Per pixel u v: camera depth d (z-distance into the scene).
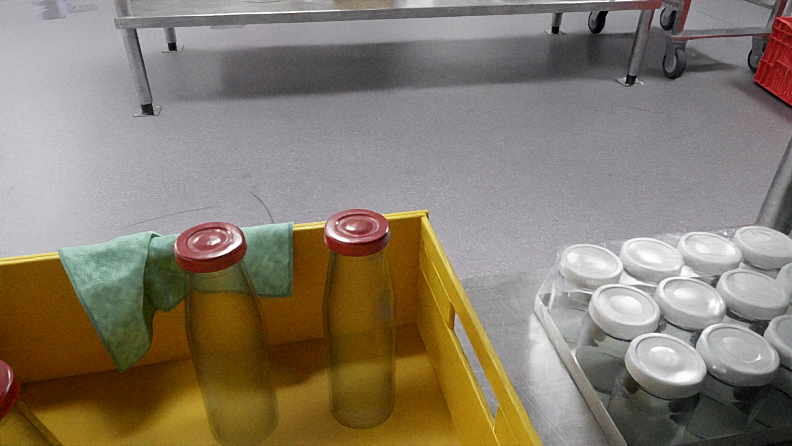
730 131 1.608
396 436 0.483
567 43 2.291
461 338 0.591
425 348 0.567
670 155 1.479
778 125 1.646
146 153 1.451
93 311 0.454
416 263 0.552
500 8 1.678
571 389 0.537
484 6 1.666
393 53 2.155
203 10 1.571
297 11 1.577
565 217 1.229
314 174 1.372
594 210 1.253
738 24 2.566
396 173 1.381
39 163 1.400
